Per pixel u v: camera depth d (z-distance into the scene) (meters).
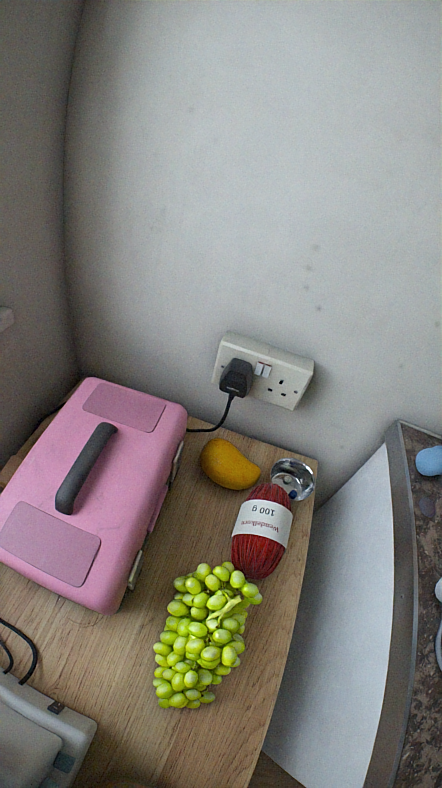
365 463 0.532
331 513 0.596
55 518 0.268
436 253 0.289
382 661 0.227
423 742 0.112
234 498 0.484
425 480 0.379
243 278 0.397
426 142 0.210
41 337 0.469
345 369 0.441
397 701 0.163
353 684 0.241
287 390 0.453
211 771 0.166
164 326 0.488
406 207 0.270
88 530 0.271
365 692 0.213
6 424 0.438
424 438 0.448
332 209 0.303
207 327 0.466
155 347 0.523
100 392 0.409
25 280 0.379
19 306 0.388
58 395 0.582
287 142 0.265
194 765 0.171
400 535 0.330
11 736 0.091
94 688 0.229
